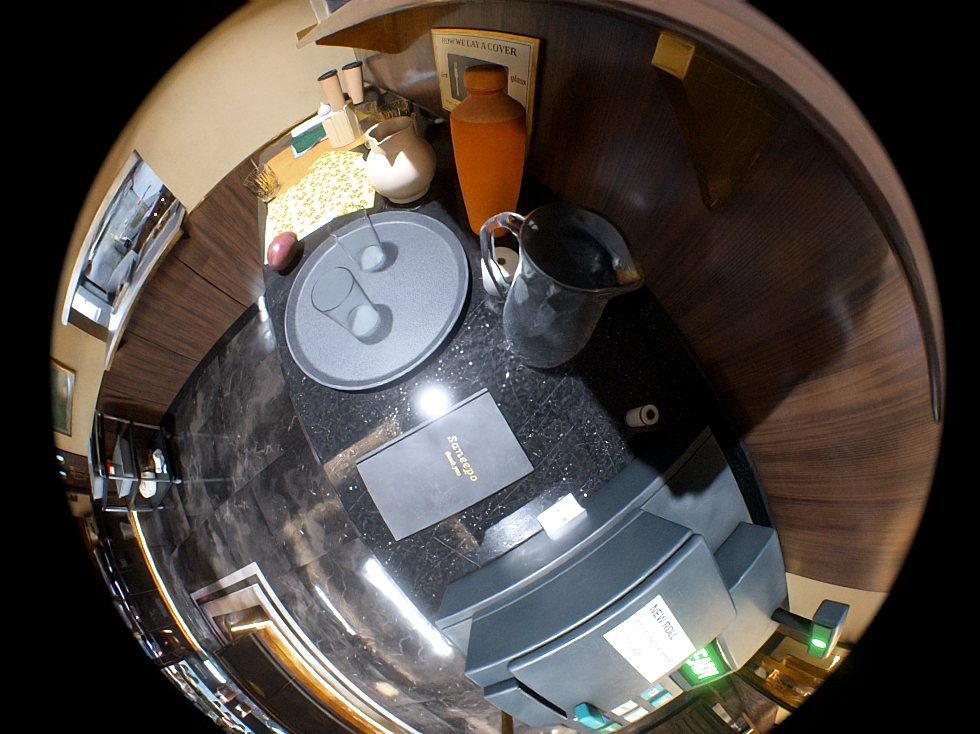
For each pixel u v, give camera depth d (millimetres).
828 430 148
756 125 62
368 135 332
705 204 174
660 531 190
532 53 185
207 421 1235
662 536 181
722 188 136
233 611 867
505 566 300
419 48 299
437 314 422
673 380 394
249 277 1165
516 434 385
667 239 271
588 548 245
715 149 77
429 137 554
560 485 368
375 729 654
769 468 263
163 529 934
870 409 83
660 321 354
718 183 122
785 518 239
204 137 340
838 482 132
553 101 247
